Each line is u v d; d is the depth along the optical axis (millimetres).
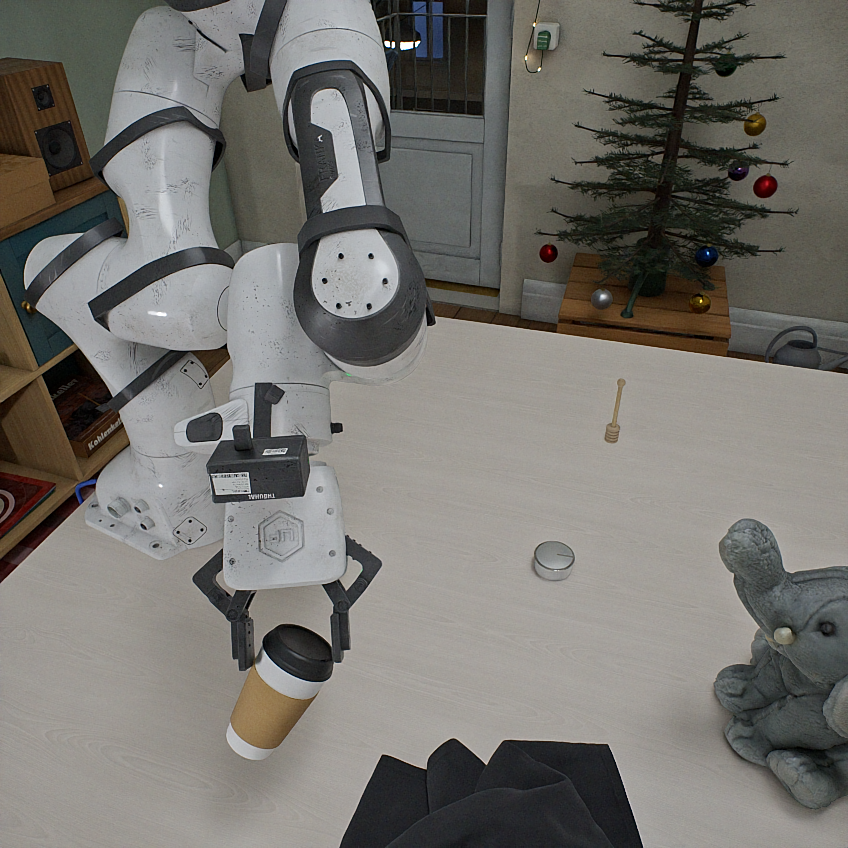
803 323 2594
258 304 602
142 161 723
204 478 894
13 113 1695
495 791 643
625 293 2275
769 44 2166
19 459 2071
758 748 670
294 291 537
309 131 564
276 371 595
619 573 879
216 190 3063
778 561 578
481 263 3134
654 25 2241
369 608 844
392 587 869
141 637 818
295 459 500
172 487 880
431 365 1271
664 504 975
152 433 833
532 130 2553
